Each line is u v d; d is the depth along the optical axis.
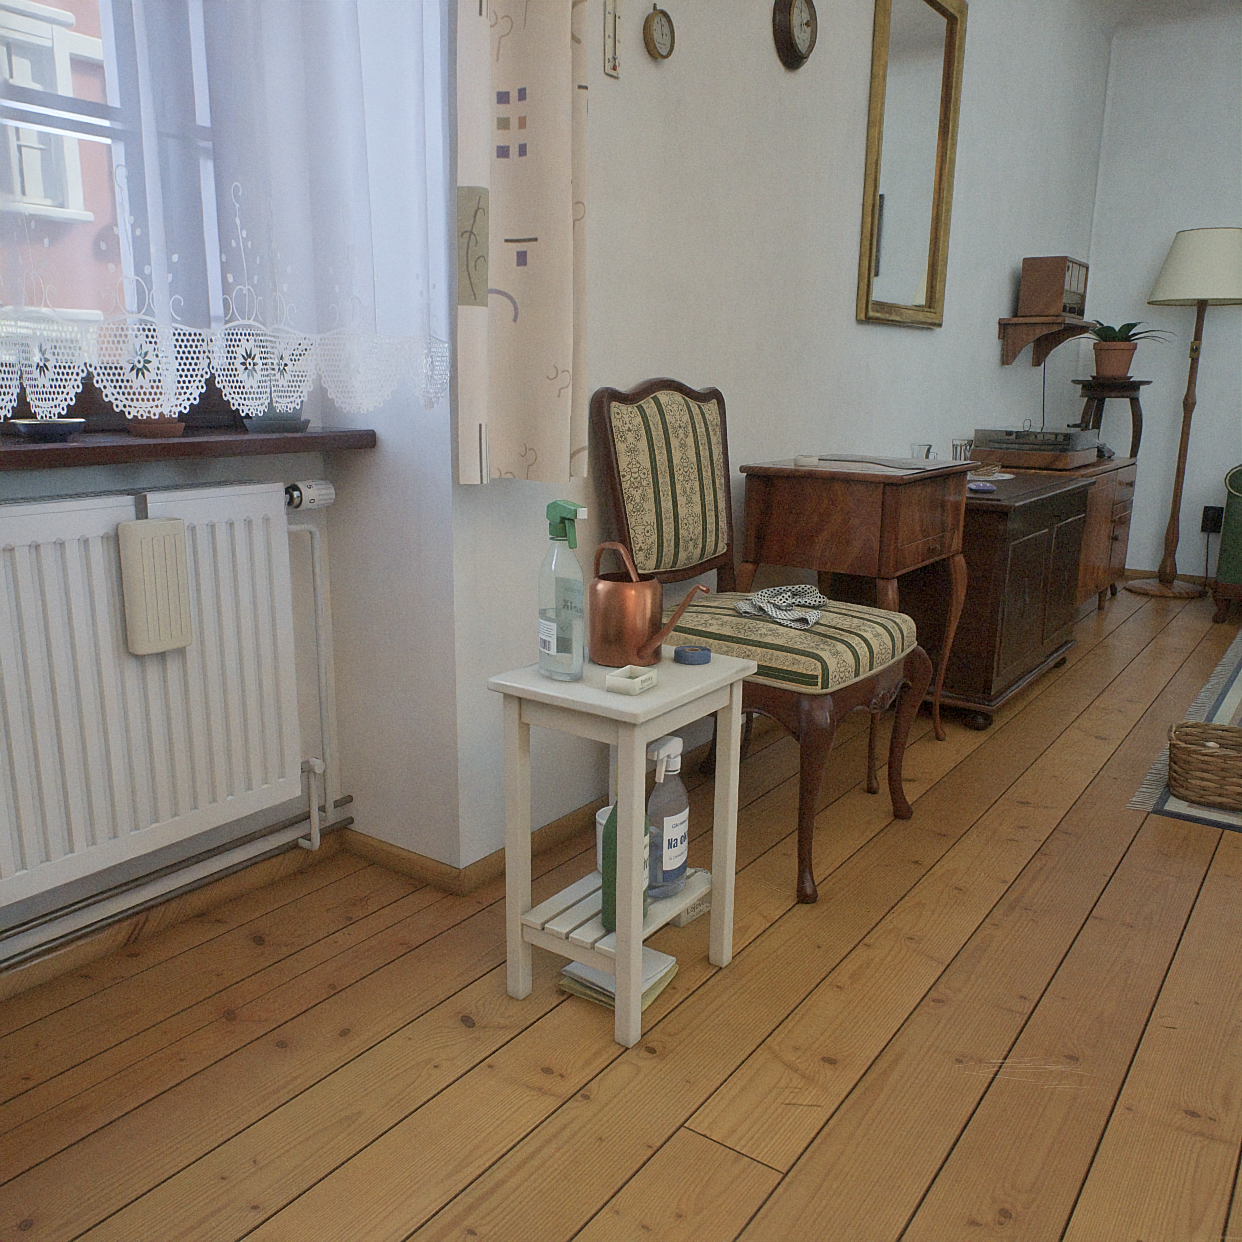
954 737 2.829
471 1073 1.448
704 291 2.339
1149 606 4.503
